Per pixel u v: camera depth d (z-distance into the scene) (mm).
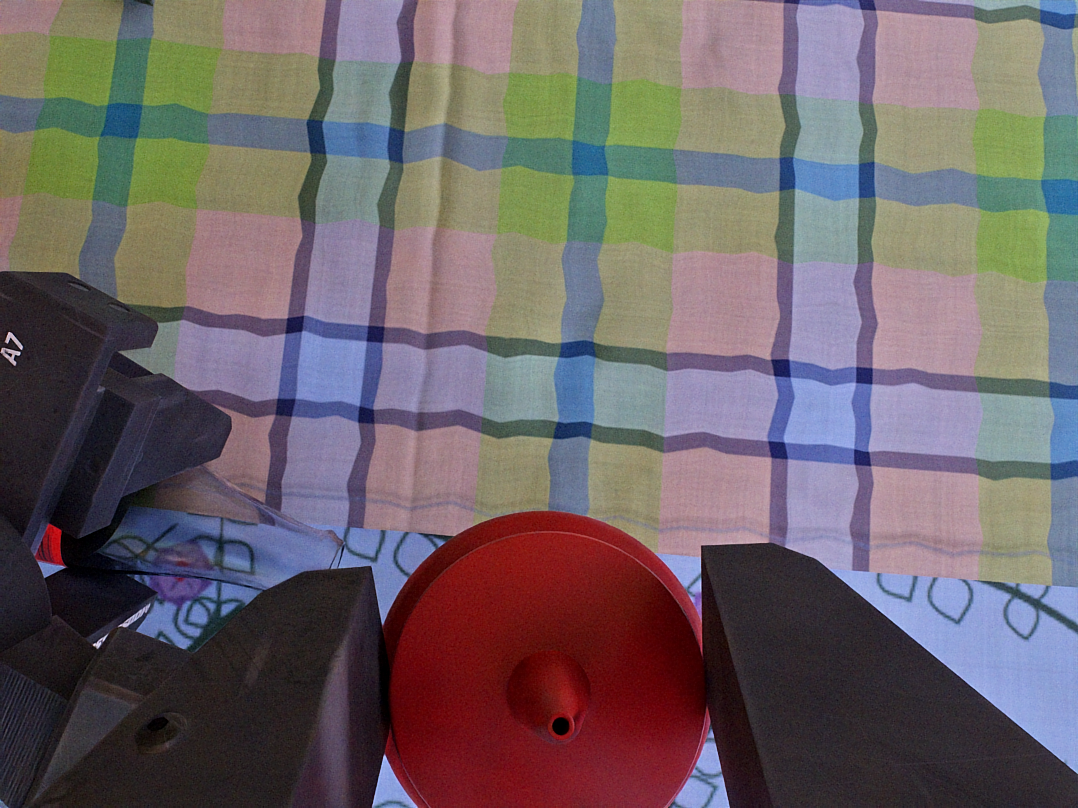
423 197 329
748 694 103
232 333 321
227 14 342
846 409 320
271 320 322
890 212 333
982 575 311
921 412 320
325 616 124
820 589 120
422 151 332
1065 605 310
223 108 336
